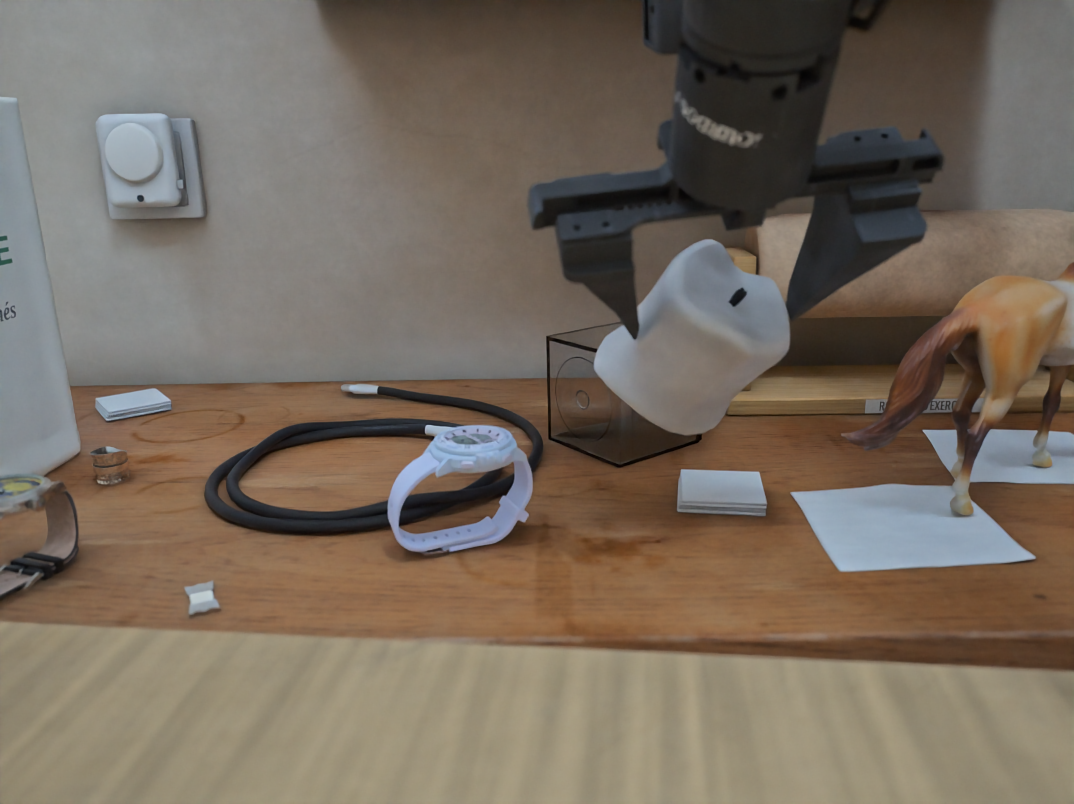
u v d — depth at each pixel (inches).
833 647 15.10
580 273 14.07
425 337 31.36
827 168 14.42
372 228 30.27
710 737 10.62
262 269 30.74
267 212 30.16
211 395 30.20
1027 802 9.49
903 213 14.51
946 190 29.61
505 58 28.61
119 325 31.40
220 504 20.26
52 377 23.49
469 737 10.72
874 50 28.37
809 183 14.42
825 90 12.25
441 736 10.75
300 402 29.15
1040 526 18.93
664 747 10.46
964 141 29.15
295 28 28.44
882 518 19.42
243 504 20.48
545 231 30.21
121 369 31.87
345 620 15.86
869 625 15.31
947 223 25.71
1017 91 28.67
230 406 28.89
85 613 16.30
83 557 18.52
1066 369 21.03
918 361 18.48
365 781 10.02
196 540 19.19
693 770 10.08
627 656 12.30
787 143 12.55
